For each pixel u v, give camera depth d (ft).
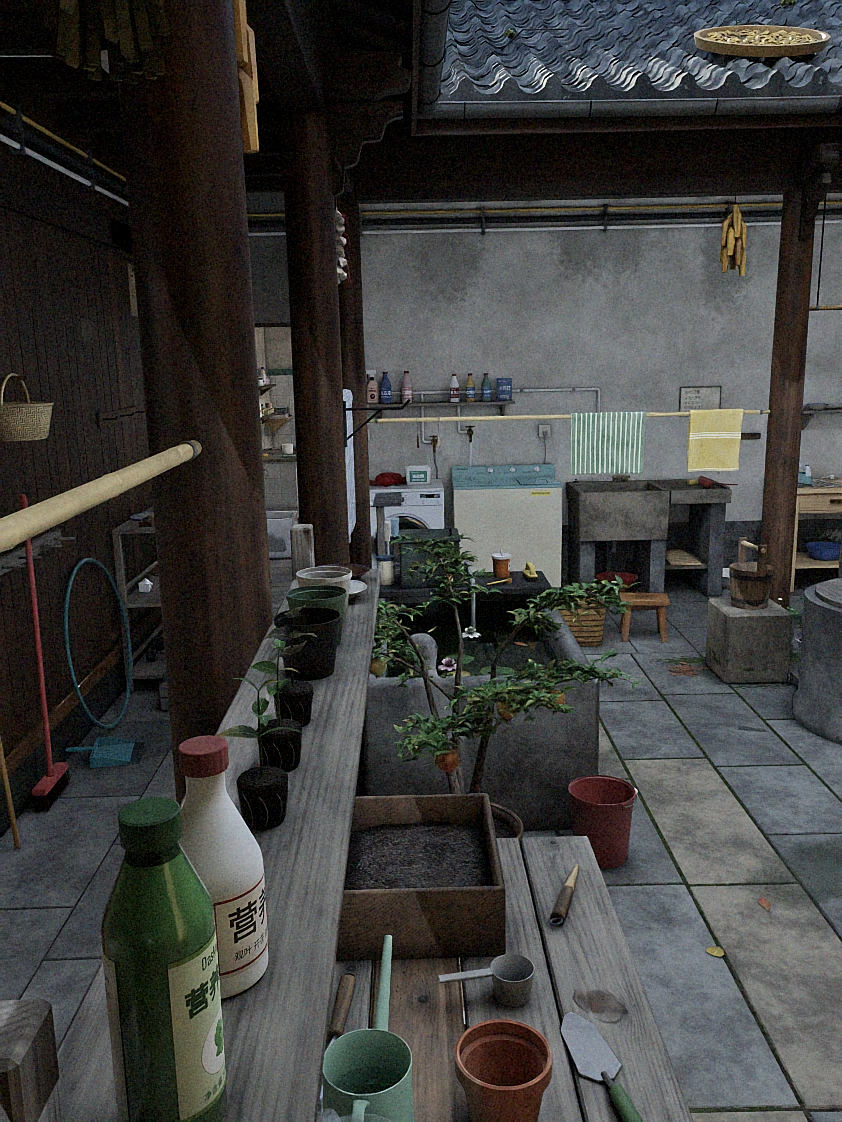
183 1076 1.701
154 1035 1.669
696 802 12.813
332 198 10.983
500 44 21.192
